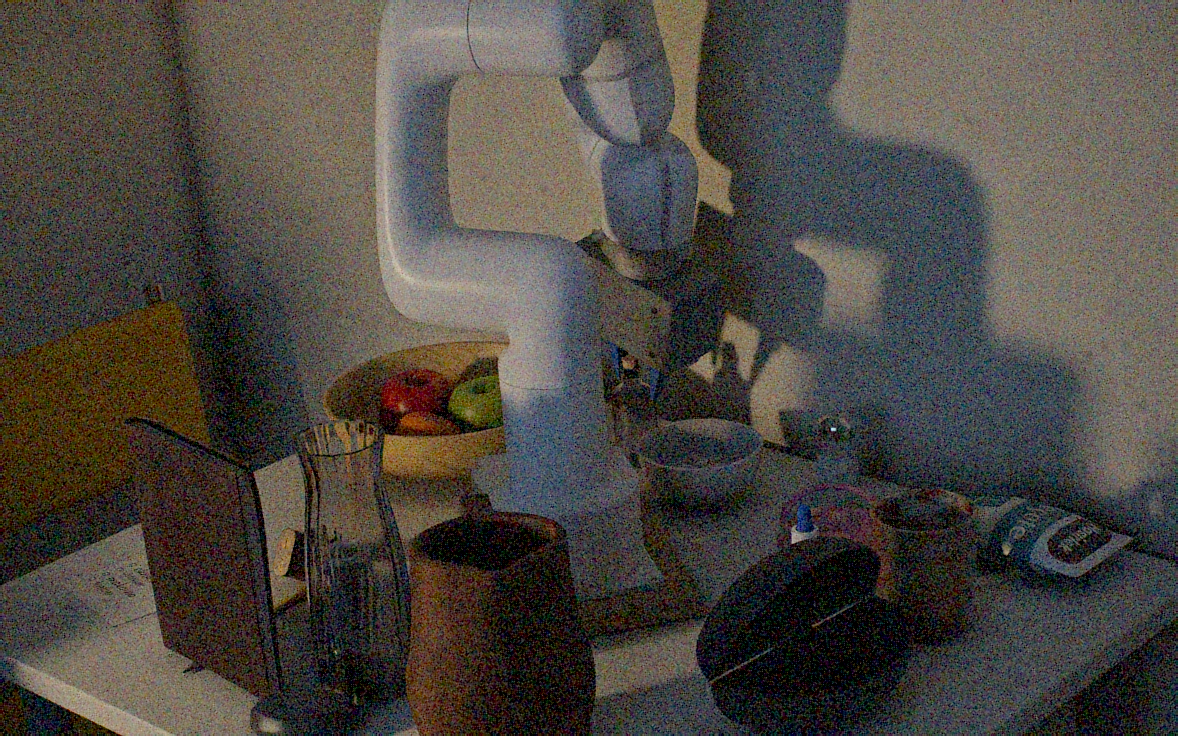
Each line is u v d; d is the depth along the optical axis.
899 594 1.791
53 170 2.507
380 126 1.823
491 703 1.598
